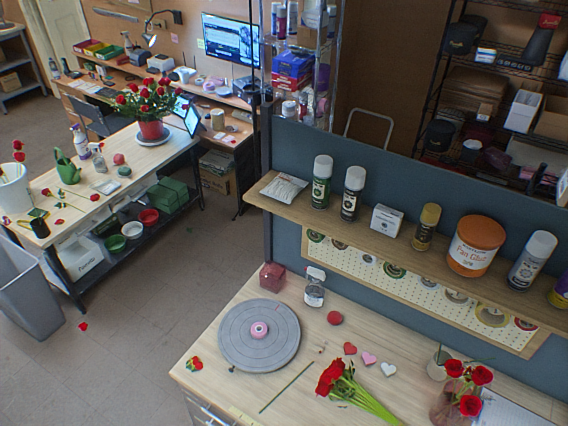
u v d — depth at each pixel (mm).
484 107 2707
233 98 3286
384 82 3476
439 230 1388
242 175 3402
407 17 3079
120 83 3898
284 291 1915
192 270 3182
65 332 2763
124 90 3788
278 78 2892
